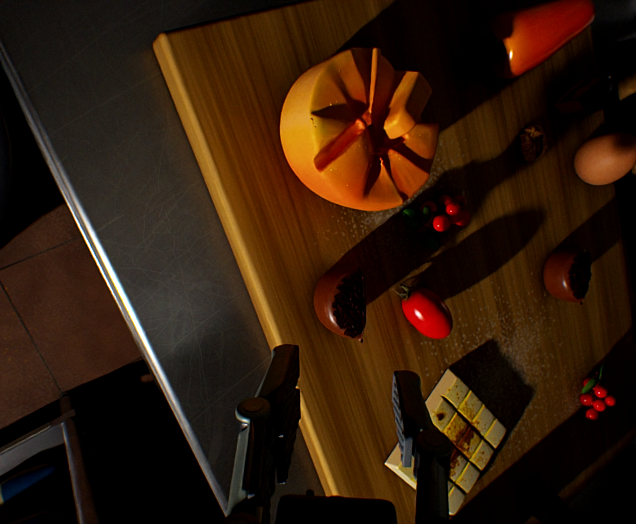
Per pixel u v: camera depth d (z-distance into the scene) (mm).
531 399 460
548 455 484
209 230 316
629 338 534
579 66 441
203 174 305
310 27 309
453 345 403
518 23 343
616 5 497
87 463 788
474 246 401
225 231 316
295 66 307
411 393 236
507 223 417
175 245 307
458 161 382
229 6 307
